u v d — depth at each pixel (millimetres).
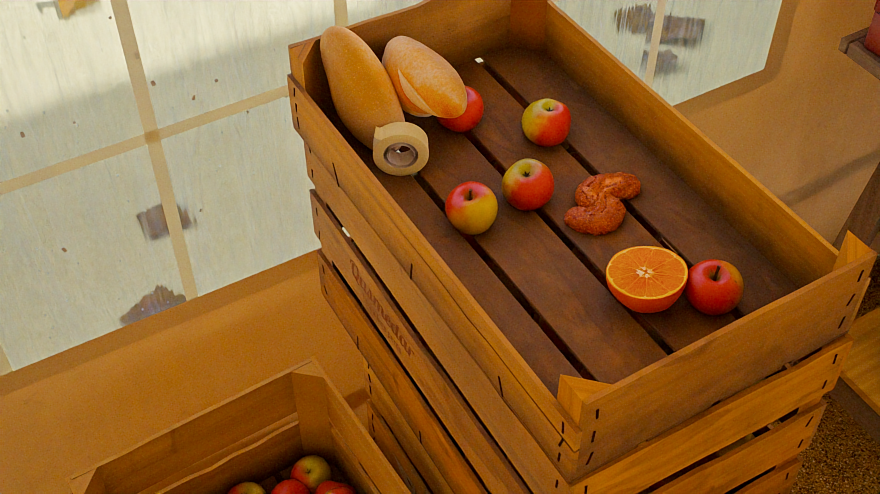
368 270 1182
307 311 1496
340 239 1226
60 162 1141
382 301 1171
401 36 1145
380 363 1268
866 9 1714
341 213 1185
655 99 1117
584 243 1072
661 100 1112
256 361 1509
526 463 966
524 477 984
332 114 1202
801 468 1972
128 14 1072
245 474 1394
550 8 1225
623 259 1020
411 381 1295
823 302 932
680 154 1116
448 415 1114
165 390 1453
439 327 1038
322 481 1384
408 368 1177
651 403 882
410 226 997
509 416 960
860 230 1775
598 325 1004
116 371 1384
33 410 1355
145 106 1149
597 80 1198
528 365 974
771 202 1020
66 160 1143
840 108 1864
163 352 1405
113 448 1476
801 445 1108
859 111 1908
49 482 1455
